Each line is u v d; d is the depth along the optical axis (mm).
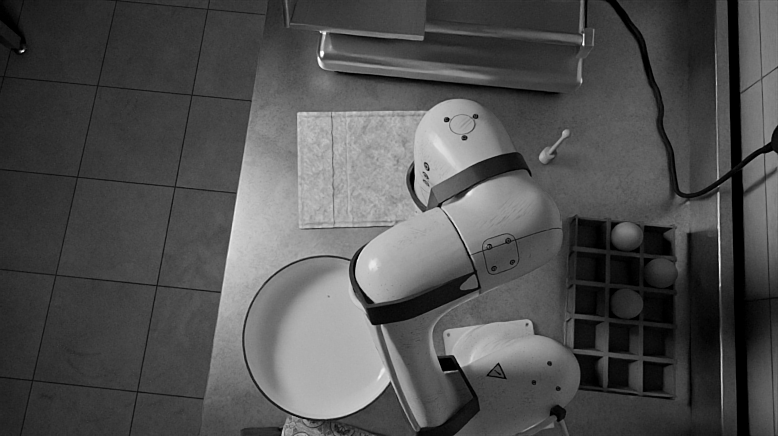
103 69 1896
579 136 925
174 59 1905
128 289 1748
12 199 1805
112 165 1829
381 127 924
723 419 760
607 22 966
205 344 1715
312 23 756
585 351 830
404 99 937
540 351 587
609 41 959
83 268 1761
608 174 912
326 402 824
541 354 584
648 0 975
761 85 816
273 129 925
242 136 1850
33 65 1899
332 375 836
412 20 769
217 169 1827
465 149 480
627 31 963
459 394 570
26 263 1763
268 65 948
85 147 1841
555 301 870
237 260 881
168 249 1774
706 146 868
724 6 884
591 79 945
